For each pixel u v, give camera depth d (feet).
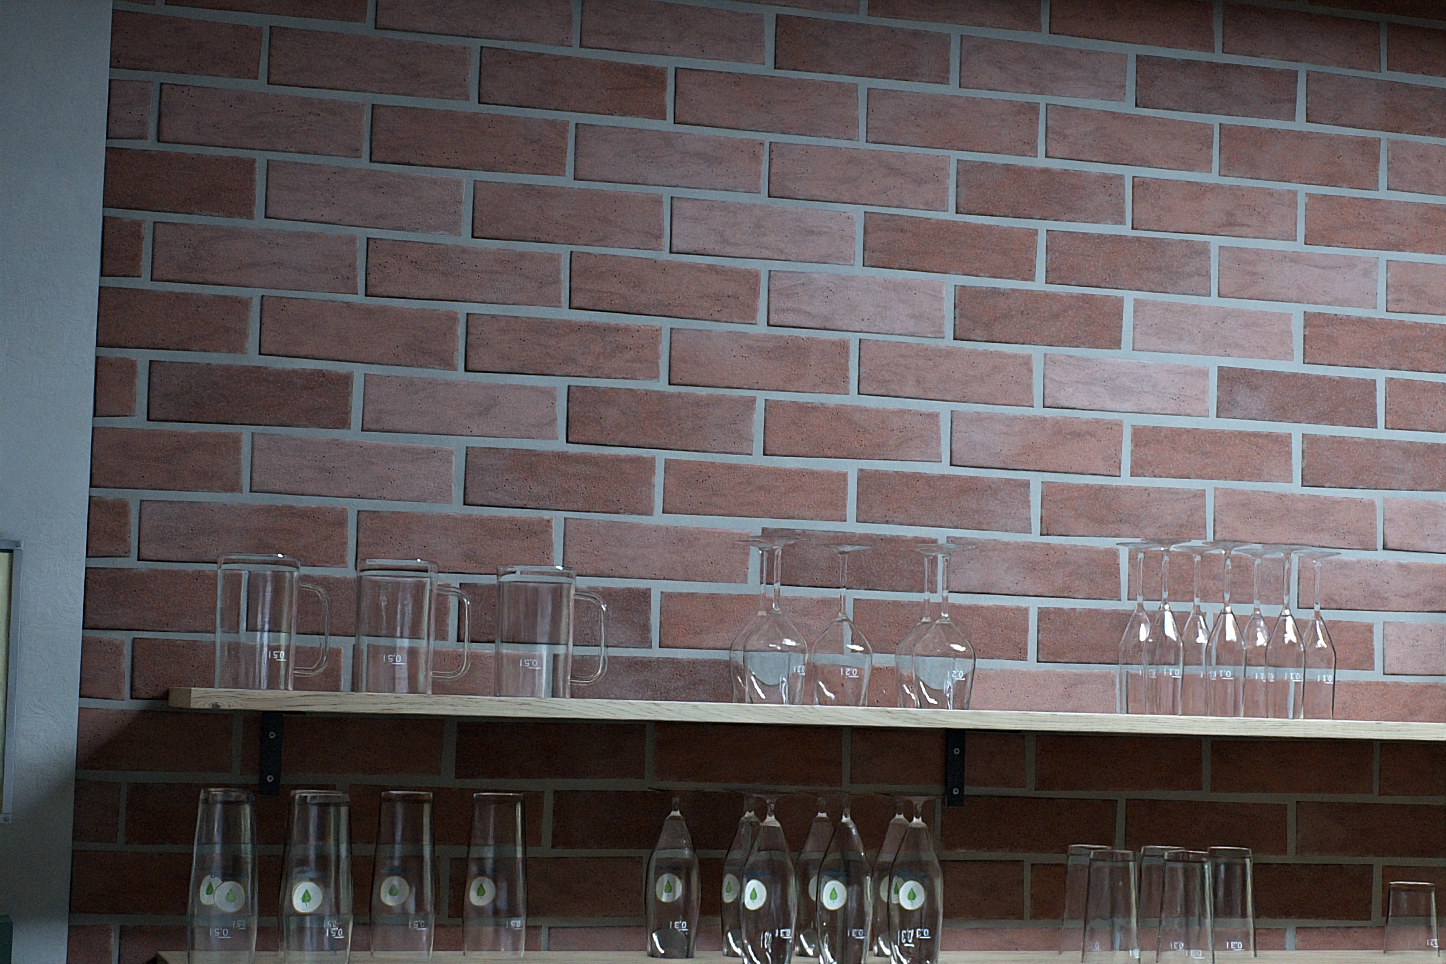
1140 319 11.473
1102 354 11.414
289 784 10.246
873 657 11.005
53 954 9.929
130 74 10.247
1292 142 11.755
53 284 10.093
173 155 10.266
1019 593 11.211
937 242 11.207
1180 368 11.512
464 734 10.463
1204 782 11.424
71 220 10.129
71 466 10.068
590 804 10.596
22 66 10.113
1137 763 11.328
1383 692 11.709
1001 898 11.095
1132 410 11.429
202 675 10.164
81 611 10.044
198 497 10.217
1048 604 11.259
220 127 10.326
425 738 10.415
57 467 10.052
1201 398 11.533
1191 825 11.387
